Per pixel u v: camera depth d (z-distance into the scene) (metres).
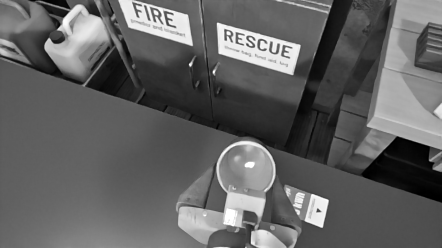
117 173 0.621
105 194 0.599
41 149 0.653
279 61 0.884
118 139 0.661
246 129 1.286
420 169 0.893
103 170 0.625
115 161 0.634
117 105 0.707
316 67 1.258
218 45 0.930
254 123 1.221
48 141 0.662
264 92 1.031
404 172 0.937
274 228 0.341
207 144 0.650
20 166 0.633
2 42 1.241
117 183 0.610
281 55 0.861
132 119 0.686
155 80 1.251
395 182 1.003
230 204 0.286
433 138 0.527
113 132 0.670
